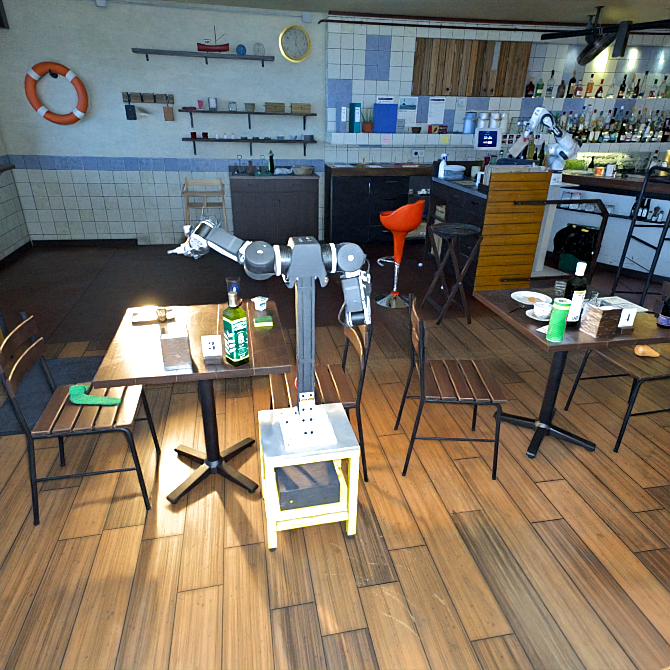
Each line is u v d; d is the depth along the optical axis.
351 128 5.908
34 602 1.786
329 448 1.848
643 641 1.709
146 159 5.878
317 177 5.924
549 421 2.696
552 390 2.611
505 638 1.695
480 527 2.131
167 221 6.216
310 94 5.941
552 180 5.102
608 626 1.750
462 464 2.504
